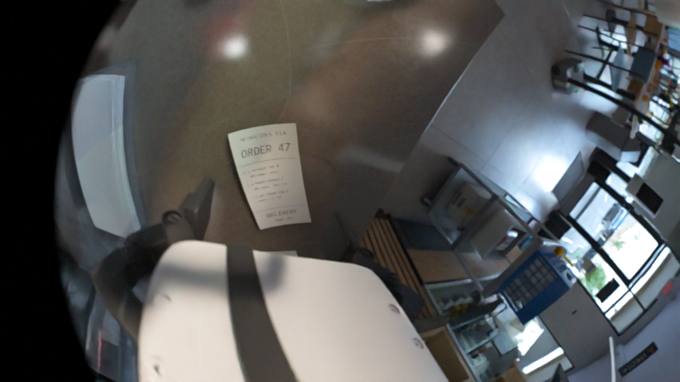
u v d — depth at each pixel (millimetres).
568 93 1244
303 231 203
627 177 2176
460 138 1346
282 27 81
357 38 110
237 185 136
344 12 92
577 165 2586
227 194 135
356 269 90
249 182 139
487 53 972
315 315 52
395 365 50
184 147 88
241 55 79
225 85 85
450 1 108
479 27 132
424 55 138
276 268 60
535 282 900
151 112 51
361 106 148
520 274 968
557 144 1938
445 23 122
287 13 76
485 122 1337
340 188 191
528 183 2174
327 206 197
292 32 87
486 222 1206
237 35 67
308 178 168
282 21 78
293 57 100
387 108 159
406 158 201
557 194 2871
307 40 96
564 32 968
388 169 201
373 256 122
